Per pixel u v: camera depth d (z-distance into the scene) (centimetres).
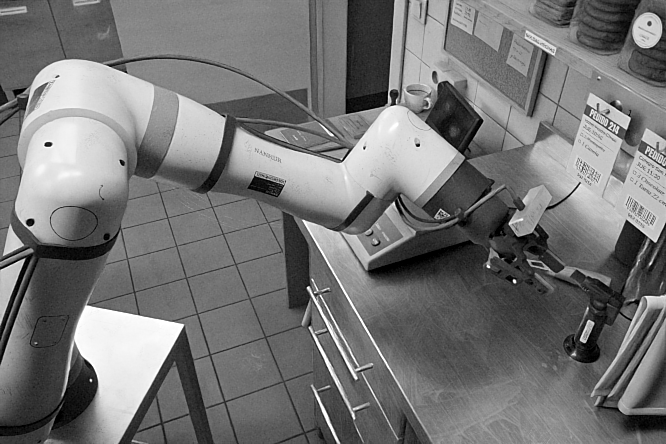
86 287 64.6
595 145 85.1
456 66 166.6
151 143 73.8
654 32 76.5
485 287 104.0
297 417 184.4
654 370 74.8
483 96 157.9
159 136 74.0
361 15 295.1
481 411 85.1
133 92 72.8
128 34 245.3
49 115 62.5
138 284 228.1
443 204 85.9
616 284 104.7
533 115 140.8
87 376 104.1
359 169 89.2
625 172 118.8
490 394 87.3
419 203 88.3
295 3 261.4
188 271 233.6
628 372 78.1
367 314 99.2
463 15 154.6
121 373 108.8
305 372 197.1
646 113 77.3
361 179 89.3
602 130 83.1
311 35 278.5
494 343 94.6
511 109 148.2
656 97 76.9
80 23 316.0
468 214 83.6
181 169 77.2
